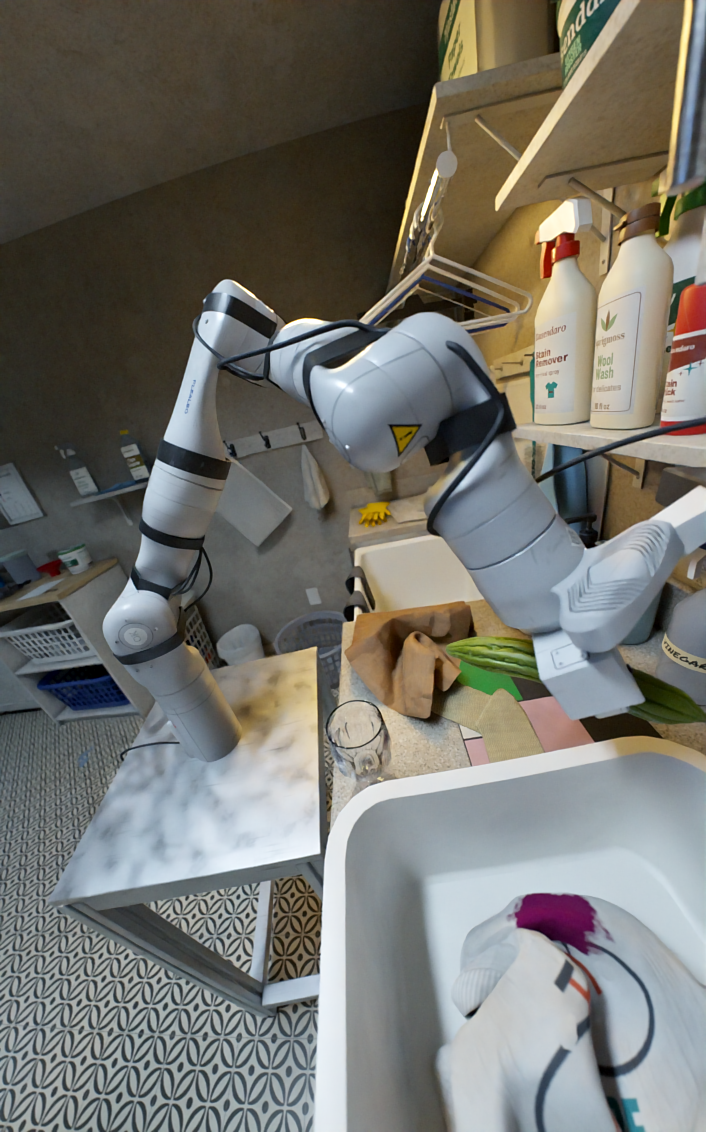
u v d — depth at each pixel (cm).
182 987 83.1
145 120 91.8
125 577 193.4
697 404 26.5
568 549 18.6
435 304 85.5
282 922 93.1
